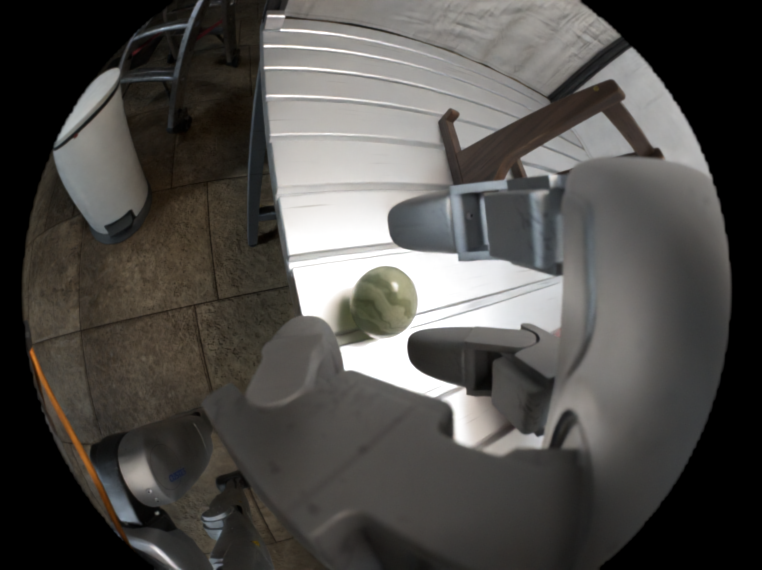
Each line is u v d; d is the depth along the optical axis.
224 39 0.941
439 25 0.376
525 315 0.282
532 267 0.068
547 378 0.075
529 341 0.097
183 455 0.261
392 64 0.338
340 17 0.331
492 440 0.230
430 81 0.358
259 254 1.002
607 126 0.501
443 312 0.256
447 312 0.258
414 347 0.126
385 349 0.212
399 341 0.218
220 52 1.196
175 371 0.777
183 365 0.794
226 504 0.469
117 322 0.728
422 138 0.300
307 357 0.055
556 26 0.343
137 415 0.674
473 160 0.262
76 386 0.578
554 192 0.061
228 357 0.864
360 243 0.230
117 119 0.468
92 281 0.706
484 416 0.229
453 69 0.409
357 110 0.276
